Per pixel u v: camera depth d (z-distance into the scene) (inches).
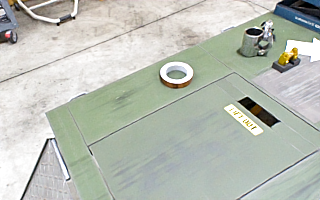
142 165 28.70
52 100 67.63
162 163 28.62
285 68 35.63
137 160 29.17
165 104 34.28
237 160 28.06
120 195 26.78
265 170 27.12
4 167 55.78
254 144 29.15
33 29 93.17
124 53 78.04
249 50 38.17
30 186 35.45
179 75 37.79
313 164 27.17
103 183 27.82
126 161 29.24
